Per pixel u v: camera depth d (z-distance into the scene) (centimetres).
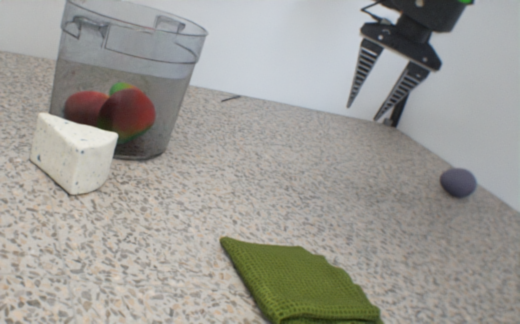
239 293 64.1
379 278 75.8
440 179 118.4
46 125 77.1
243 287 65.5
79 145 72.7
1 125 89.6
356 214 94.7
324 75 152.9
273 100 151.9
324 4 144.6
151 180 85.8
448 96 146.3
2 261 57.7
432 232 96.3
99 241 66.4
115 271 61.7
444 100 147.5
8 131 88.2
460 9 77.5
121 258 64.4
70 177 73.9
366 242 85.5
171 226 74.4
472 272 85.2
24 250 60.6
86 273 60.0
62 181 75.2
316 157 117.3
